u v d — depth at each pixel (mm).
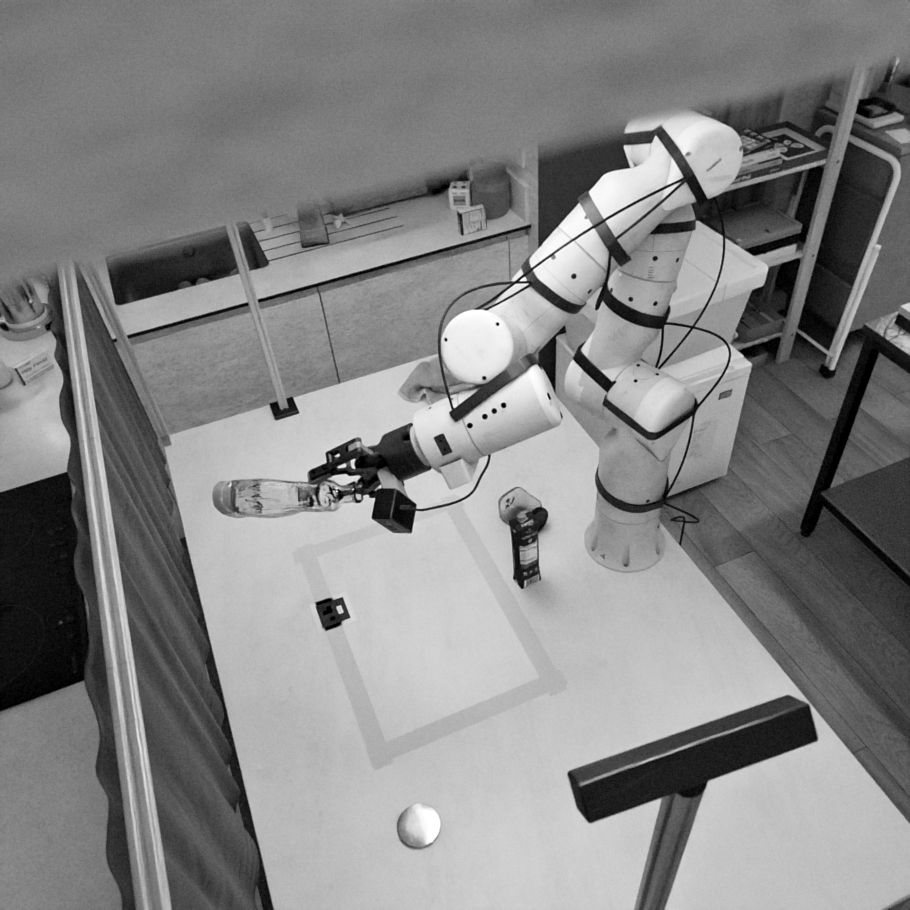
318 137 78
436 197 2680
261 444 1909
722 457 2819
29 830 1263
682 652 1439
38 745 1365
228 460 1877
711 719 1346
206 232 80
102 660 779
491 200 2496
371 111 78
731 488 2895
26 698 1426
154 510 1465
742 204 3137
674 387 1295
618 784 526
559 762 1311
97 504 892
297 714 1404
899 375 3269
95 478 915
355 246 2486
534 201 2440
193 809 979
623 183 1109
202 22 68
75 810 1281
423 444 1120
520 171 2462
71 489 1801
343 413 1969
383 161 82
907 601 2512
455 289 2580
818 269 3167
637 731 1340
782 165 2720
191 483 1831
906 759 2163
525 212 2498
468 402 1096
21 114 67
